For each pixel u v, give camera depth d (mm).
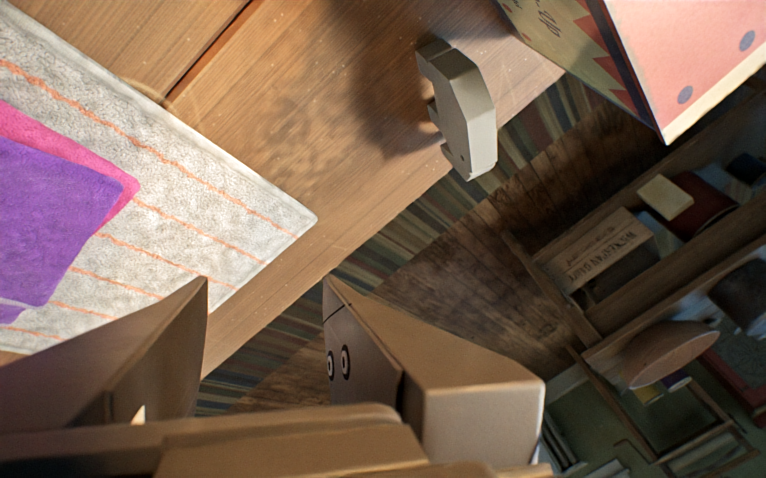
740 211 1379
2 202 215
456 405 62
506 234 1805
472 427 63
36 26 185
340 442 51
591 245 1665
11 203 217
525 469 56
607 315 1478
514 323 2568
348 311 99
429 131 314
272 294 375
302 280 377
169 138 241
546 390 3709
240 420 51
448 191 1518
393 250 1635
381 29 248
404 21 250
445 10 254
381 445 50
